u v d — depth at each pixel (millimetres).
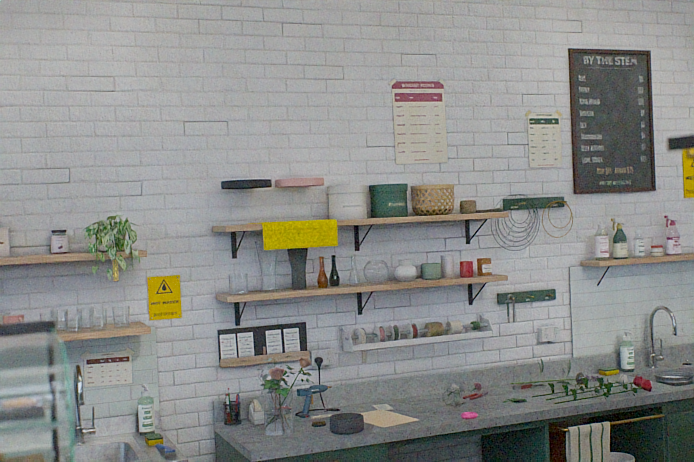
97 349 4141
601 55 5145
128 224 3985
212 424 4347
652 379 5099
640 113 5244
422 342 4601
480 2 4871
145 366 4220
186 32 4298
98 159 4150
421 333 4746
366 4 4631
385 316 4672
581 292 5094
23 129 4033
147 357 4223
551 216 5036
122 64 4189
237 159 4386
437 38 4778
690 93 5388
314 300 4534
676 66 5351
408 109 4714
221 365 4318
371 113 4642
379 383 4633
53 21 4078
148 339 4225
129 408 4194
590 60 5118
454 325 4697
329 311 4560
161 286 4250
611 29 5182
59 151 4089
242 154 4395
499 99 4915
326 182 4554
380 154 4660
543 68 5018
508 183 4940
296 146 4495
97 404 4142
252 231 4417
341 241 4583
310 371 4525
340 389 4556
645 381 4543
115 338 4170
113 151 4176
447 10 4800
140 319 4220
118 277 4177
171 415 4277
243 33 4398
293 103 4490
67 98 4100
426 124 4751
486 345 4887
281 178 4468
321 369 4549
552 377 5011
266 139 4441
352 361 4607
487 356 4890
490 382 4869
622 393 4554
